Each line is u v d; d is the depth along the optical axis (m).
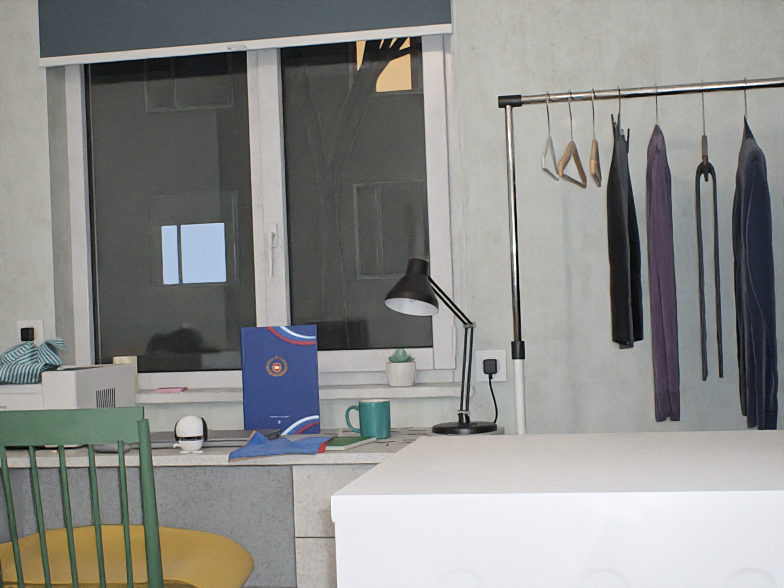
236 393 3.774
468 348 3.627
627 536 1.408
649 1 3.550
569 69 3.596
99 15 3.877
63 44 3.902
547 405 3.611
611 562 1.411
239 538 3.618
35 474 2.939
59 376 3.420
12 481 3.711
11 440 2.933
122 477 2.913
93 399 3.510
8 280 3.961
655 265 3.037
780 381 3.478
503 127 3.636
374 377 3.840
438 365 3.777
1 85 3.965
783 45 3.475
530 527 1.426
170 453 3.237
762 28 3.486
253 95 3.919
